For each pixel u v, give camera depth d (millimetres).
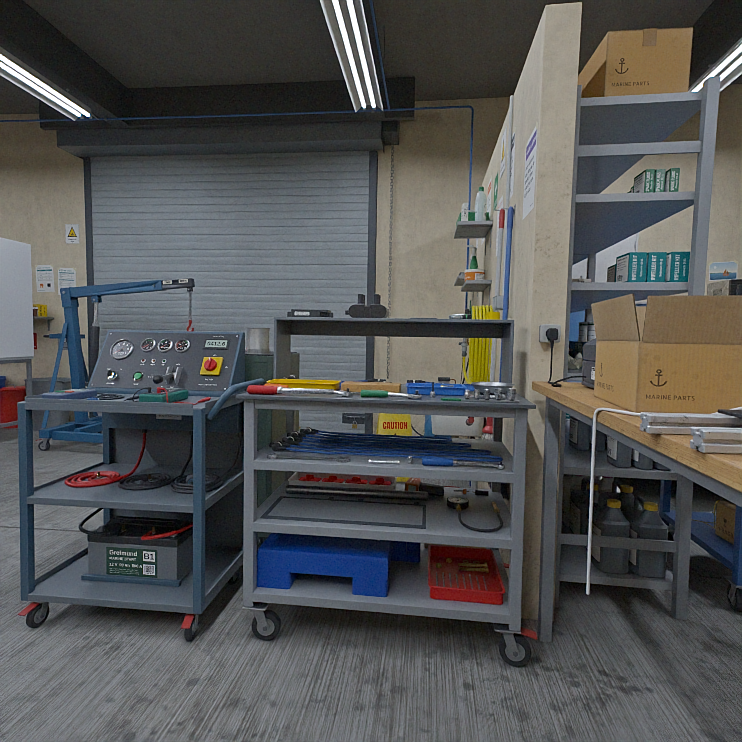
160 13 3636
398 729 1311
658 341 977
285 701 1402
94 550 1823
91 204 5244
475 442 1950
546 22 1699
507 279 2183
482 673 1532
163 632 1713
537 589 1818
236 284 5110
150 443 2124
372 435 2033
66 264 5421
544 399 1774
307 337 5050
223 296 5135
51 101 4031
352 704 1394
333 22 2935
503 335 1964
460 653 1624
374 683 1478
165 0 3496
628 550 1938
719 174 4569
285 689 1448
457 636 1715
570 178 1719
